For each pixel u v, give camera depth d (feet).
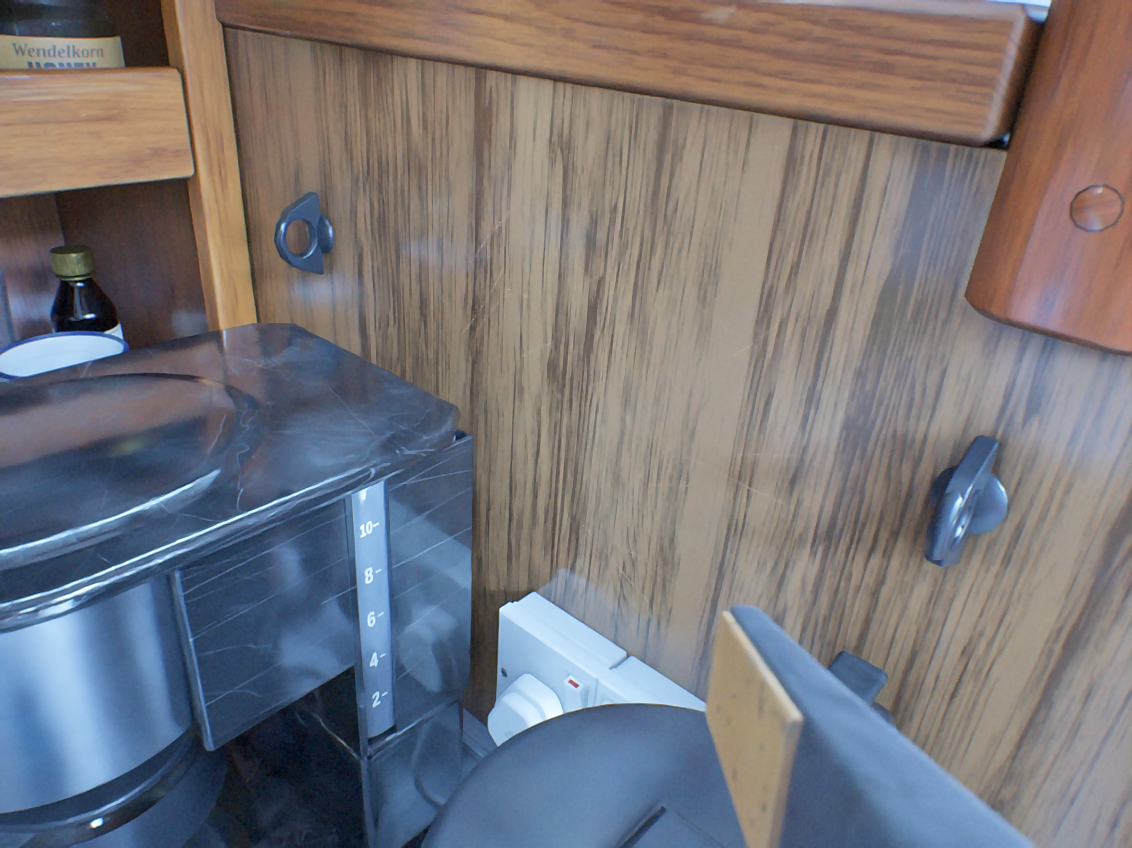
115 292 2.365
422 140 1.401
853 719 0.224
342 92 1.506
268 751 1.737
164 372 1.350
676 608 1.343
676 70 1.018
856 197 0.938
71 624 0.938
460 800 0.803
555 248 1.274
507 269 1.360
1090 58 0.730
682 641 1.358
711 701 0.314
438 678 1.486
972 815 0.181
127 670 1.020
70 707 0.985
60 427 1.137
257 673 1.152
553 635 1.476
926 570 1.025
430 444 1.220
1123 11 0.704
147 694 1.059
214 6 1.666
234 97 1.758
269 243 1.851
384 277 1.598
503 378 1.454
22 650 0.918
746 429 1.140
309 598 1.175
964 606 1.006
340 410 1.273
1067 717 0.963
